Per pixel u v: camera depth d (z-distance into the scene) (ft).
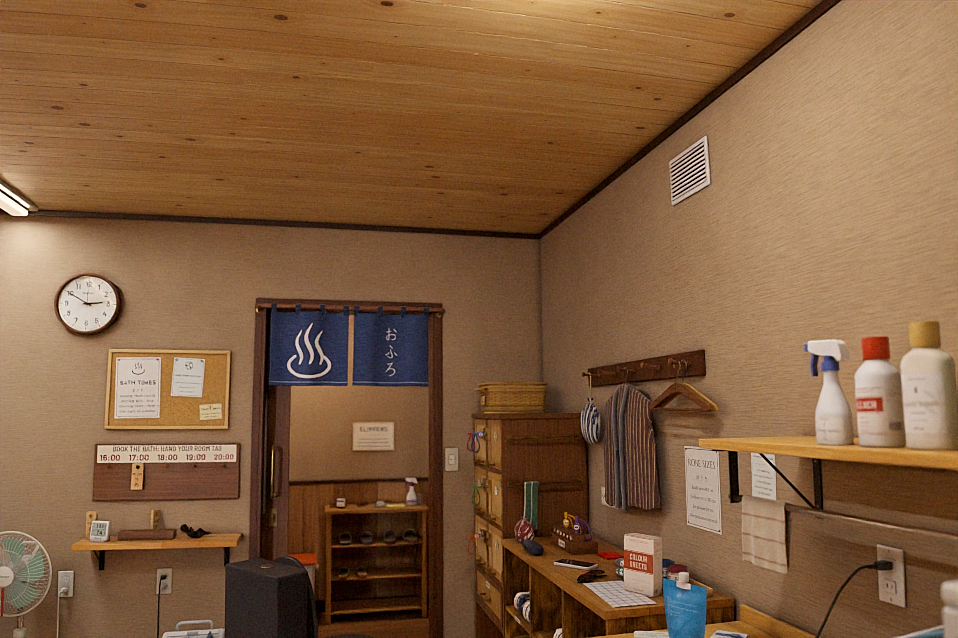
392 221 11.479
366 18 5.483
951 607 2.323
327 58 6.111
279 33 5.676
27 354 10.172
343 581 15.733
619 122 7.557
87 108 6.977
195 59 6.062
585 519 9.723
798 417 5.478
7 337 10.134
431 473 11.466
